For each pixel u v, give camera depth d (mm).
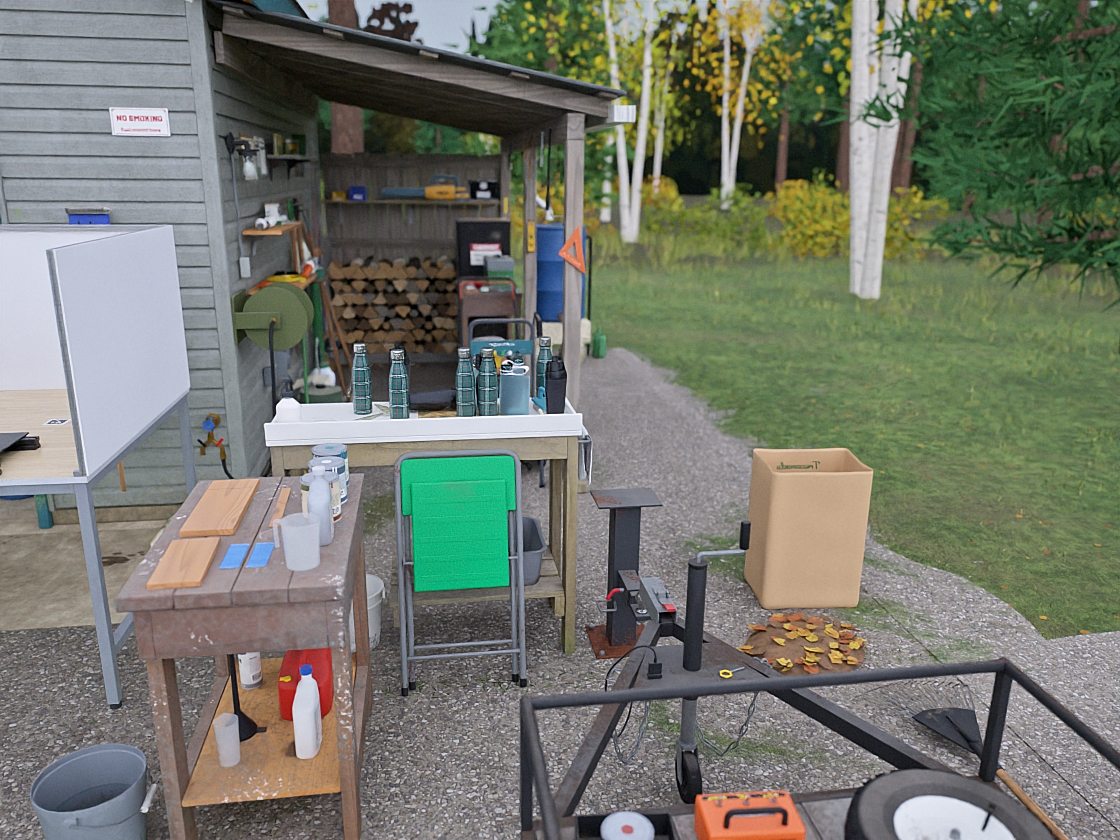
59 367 3729
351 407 3318
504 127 7120
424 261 8064
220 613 2067
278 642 2111
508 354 5245
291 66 5198
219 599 2036
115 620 3521
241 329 4410
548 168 4901
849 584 3657
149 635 2055
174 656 2080
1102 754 1640
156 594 2018
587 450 3299
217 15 4209
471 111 5965
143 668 3186
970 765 2713
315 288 6991
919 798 1801
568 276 4653
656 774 2656
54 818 2130
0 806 2493
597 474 5284
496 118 6004
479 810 2498
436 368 8058
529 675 3170
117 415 2958
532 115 5487
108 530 4390
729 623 3552
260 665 2733
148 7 3858
